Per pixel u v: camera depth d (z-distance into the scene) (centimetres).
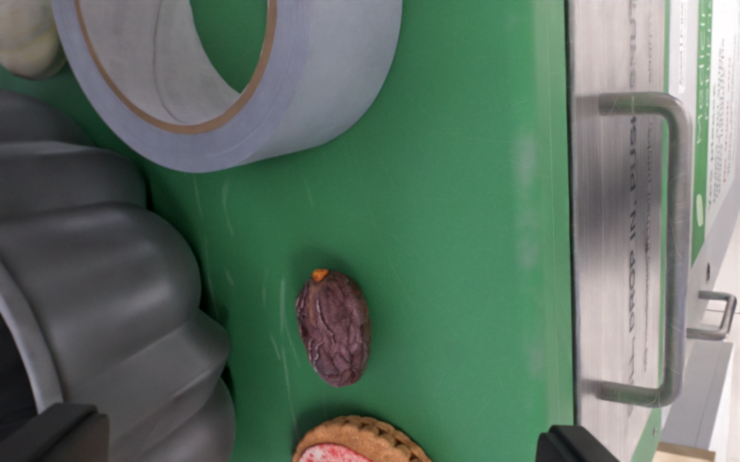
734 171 97.9
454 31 20.4
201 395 24.6
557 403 24.8
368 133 22.8
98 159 23.6
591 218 28.5
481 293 22.8
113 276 21.4
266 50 18.0
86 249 21.1
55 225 20.9
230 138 19.6
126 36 22.1
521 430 23.8
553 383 24.1
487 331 23.1
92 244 21.4
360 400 26.8
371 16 19.4
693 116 55.6
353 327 23.5
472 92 20.7
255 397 29.5
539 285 22.3
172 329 23.8
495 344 23.2
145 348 22.6
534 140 20.8
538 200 21.5
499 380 23.5
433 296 23.7
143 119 20.9
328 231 24.9
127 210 23.7
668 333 30.0
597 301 30.5
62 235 20.8
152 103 21.4
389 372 25.7
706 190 67.3
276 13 17.6
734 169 97.6
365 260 24.5
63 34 21.4
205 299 29.0
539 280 22.2
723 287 124.1
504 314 22.6
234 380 29.8
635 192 36.1
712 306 126.0
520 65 20.0
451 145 21.6
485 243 22.1
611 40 29.4
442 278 23.3
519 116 20.4
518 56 19.9
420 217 22.9
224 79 24.8
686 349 62.5
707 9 58.9
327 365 23.8
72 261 20.4
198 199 27.4
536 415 23.6
